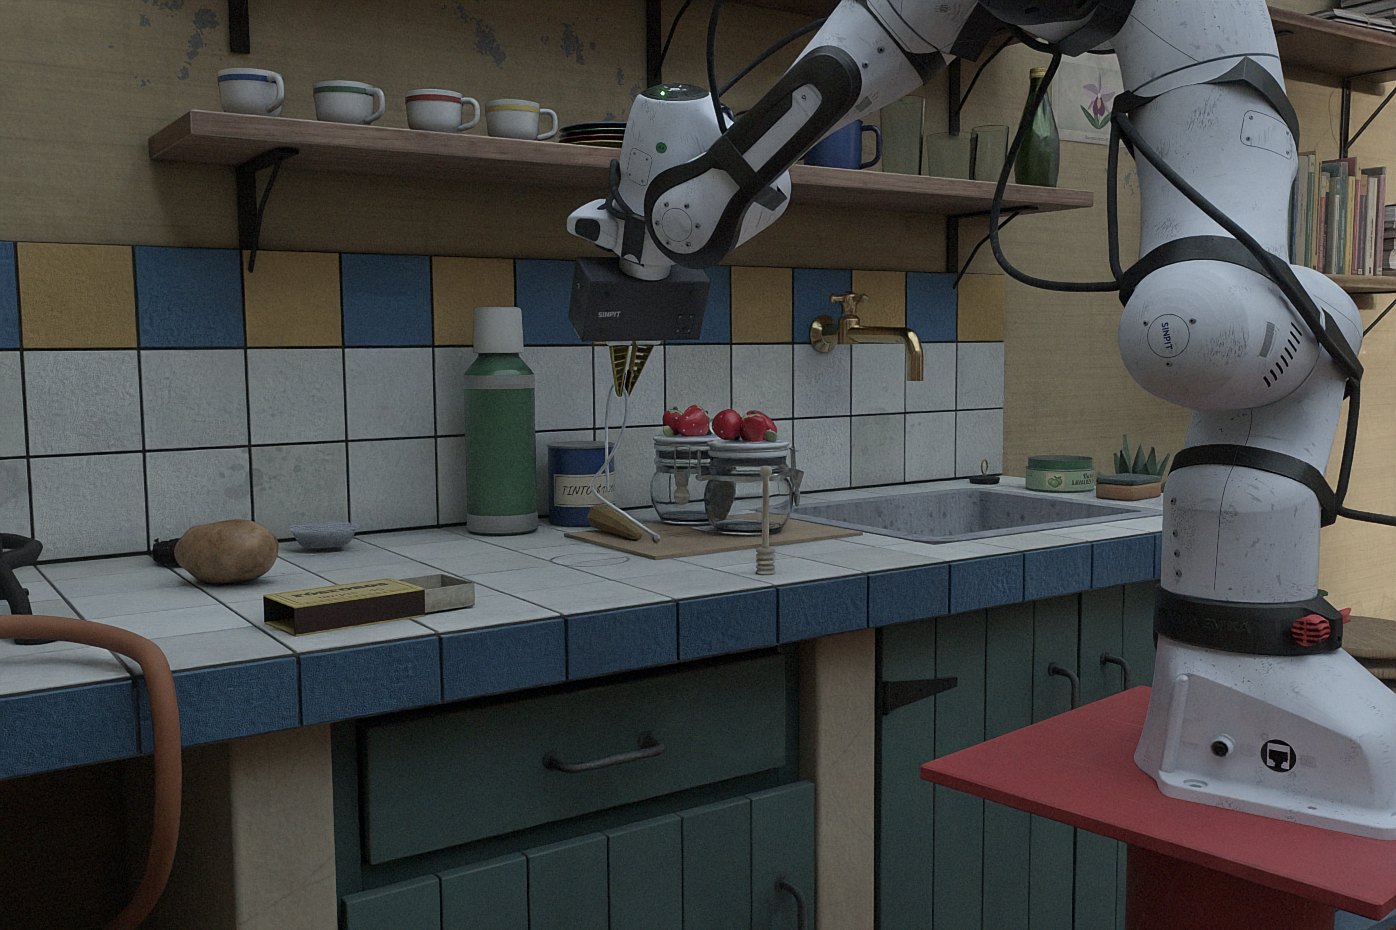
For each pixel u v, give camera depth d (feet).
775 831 4.357
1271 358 2.845
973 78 6.724
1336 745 2.873
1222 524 3.029
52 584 4.186
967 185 6.038
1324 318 3.015
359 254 5.095
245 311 4.867
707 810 4.193
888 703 4.570
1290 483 3.014
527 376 5.120
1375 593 9.687
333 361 5.069
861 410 6.638
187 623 3.556
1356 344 3.196
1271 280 2.860
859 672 4.526
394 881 3.709
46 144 4.472
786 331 6.324
